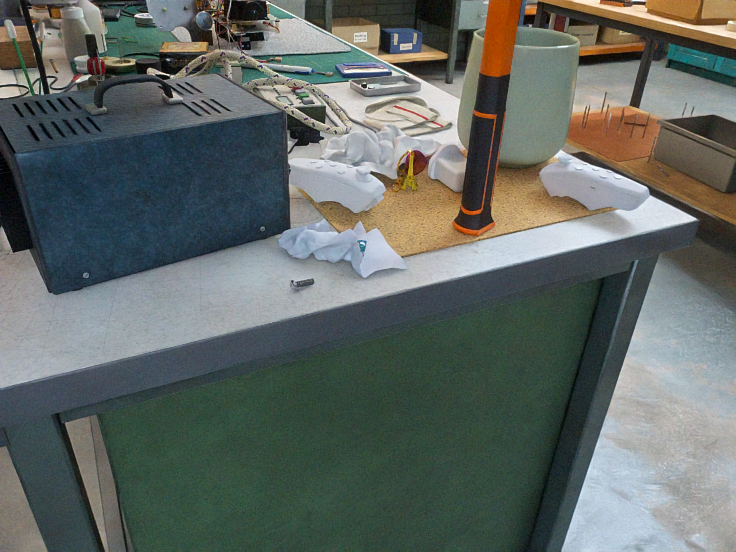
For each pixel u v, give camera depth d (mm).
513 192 767
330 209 707
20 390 452
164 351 490
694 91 4511
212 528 708
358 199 687
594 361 839
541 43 836
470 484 909
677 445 1566
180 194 556
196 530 697
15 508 1339
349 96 1102
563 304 790
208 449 644
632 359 1852
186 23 1360
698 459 1529
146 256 565
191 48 1179
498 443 886
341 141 801
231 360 524
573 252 653
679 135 2559
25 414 463
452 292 602
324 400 684
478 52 768
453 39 4267
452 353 741
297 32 1519
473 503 940
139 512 645
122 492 621
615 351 818
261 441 672
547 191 760
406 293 575
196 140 542
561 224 703
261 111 574
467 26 4290
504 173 818
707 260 2383
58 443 507
